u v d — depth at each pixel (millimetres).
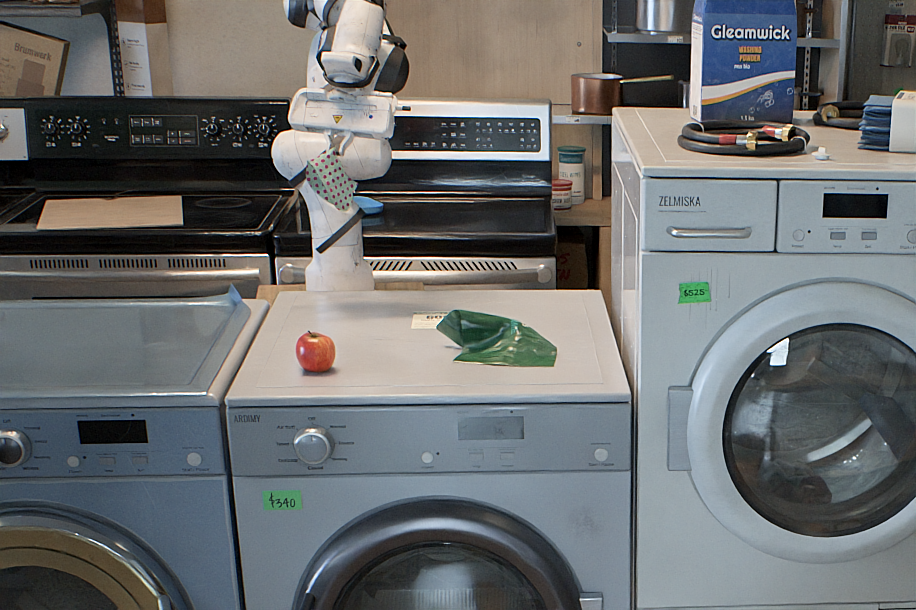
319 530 2764
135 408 2635
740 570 2935
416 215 4472
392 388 2716
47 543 2661
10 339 2927
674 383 2766
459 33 5253
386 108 3007
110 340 2941
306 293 3312
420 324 3102
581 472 2794
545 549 2808
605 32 5349
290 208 4511
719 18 2998
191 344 2933
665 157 2679
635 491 2885
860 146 2865
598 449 2770
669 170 2607
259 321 3131
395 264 4253
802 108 5541
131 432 2646
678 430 2772
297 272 4204
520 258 4293
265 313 3206
